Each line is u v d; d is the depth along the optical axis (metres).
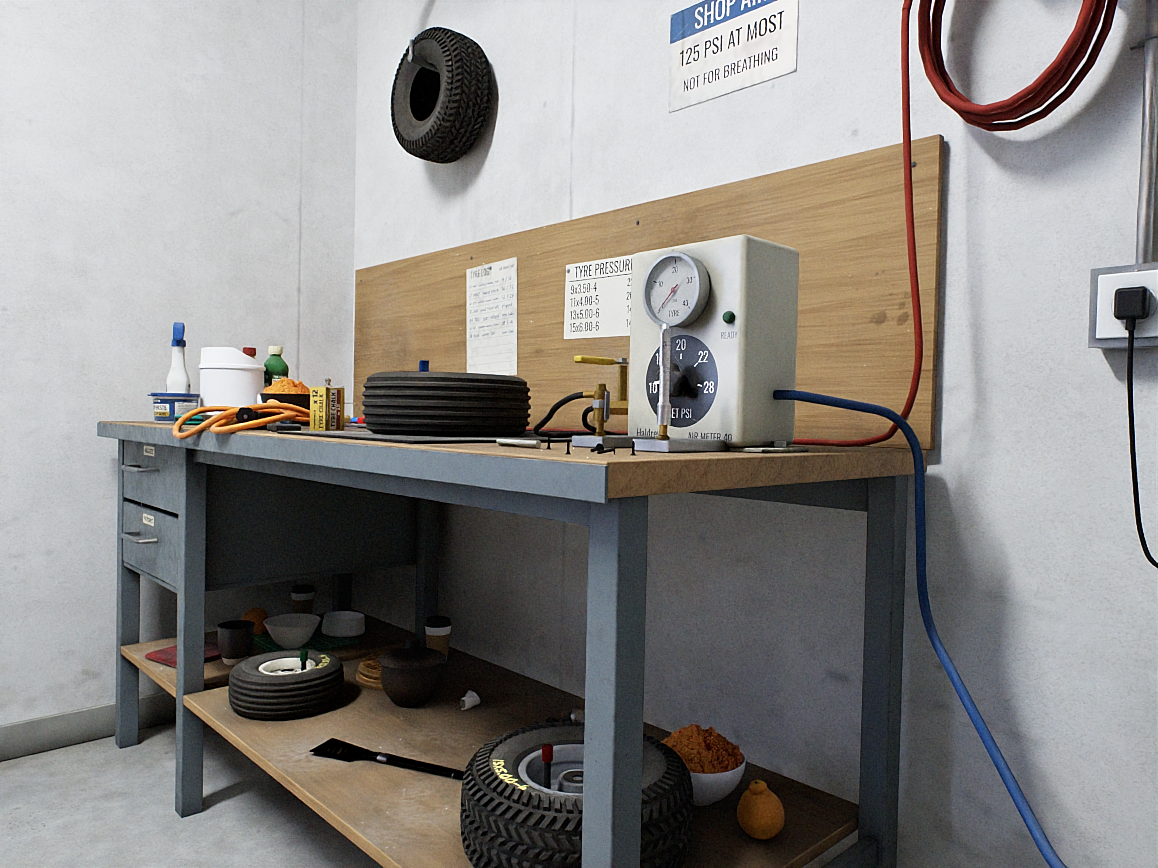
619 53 1.778
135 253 2.196
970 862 1.240
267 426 1.499
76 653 2.128
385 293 2.451
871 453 1.131
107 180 2.144
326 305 2.578
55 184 2.064
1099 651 1.116
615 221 1.754
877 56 1.349
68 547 2.108
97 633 2.160
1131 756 1.089
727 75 1.566
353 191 2.631
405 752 1.479
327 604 2.611
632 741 0.833
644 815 1.026
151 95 2.211
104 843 1.650
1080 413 1.133
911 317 1.284
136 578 2.117
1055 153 1.156
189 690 1.758
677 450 0.971
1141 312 1.013
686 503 1.641
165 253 2.247
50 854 1.605
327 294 2.580
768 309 1.050
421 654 1.714
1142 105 1.070
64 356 2.089
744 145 1.540
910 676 1.307
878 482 1.247
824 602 1.418
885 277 1.315
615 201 1.786
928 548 1.287
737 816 1.212
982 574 1.228
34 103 2.028
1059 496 1.152
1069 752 1.143
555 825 1.001
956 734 1.255
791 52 1.464
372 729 1.583
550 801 1.033
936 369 1.270
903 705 1.316
